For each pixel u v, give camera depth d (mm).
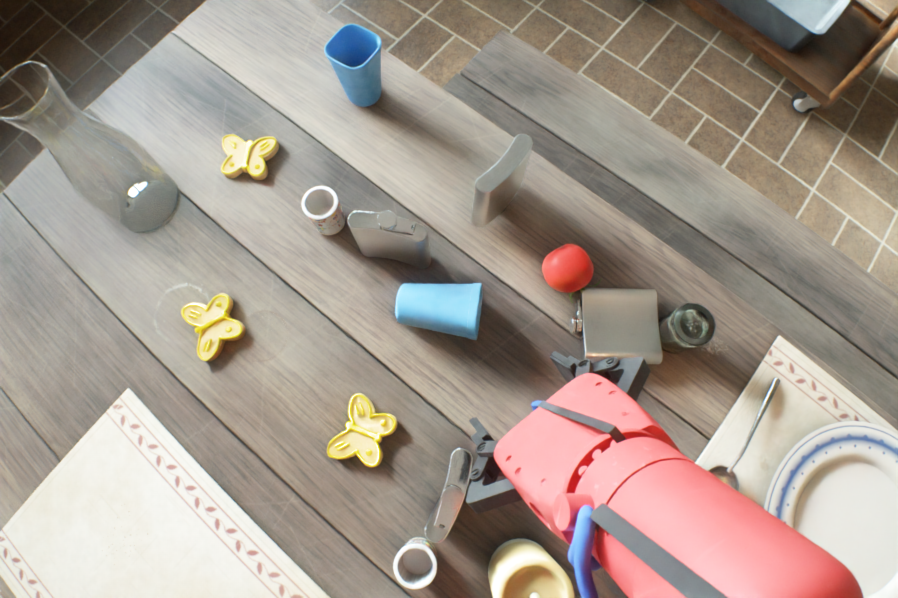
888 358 965
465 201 722
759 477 613
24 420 644
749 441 606
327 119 760
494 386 652
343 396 650
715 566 199
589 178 1074
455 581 591
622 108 1120
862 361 964
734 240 1035
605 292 658
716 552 203
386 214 602
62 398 651
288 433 639
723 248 1034
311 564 597
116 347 670
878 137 1614
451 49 1707
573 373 434
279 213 719
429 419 642
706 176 1074
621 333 645
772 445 623
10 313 684
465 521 609
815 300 999
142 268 699
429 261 683
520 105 1123
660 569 211
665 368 656
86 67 1718
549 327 672
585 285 636
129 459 625
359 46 718
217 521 606
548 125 1109
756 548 196
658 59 1693
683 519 226
